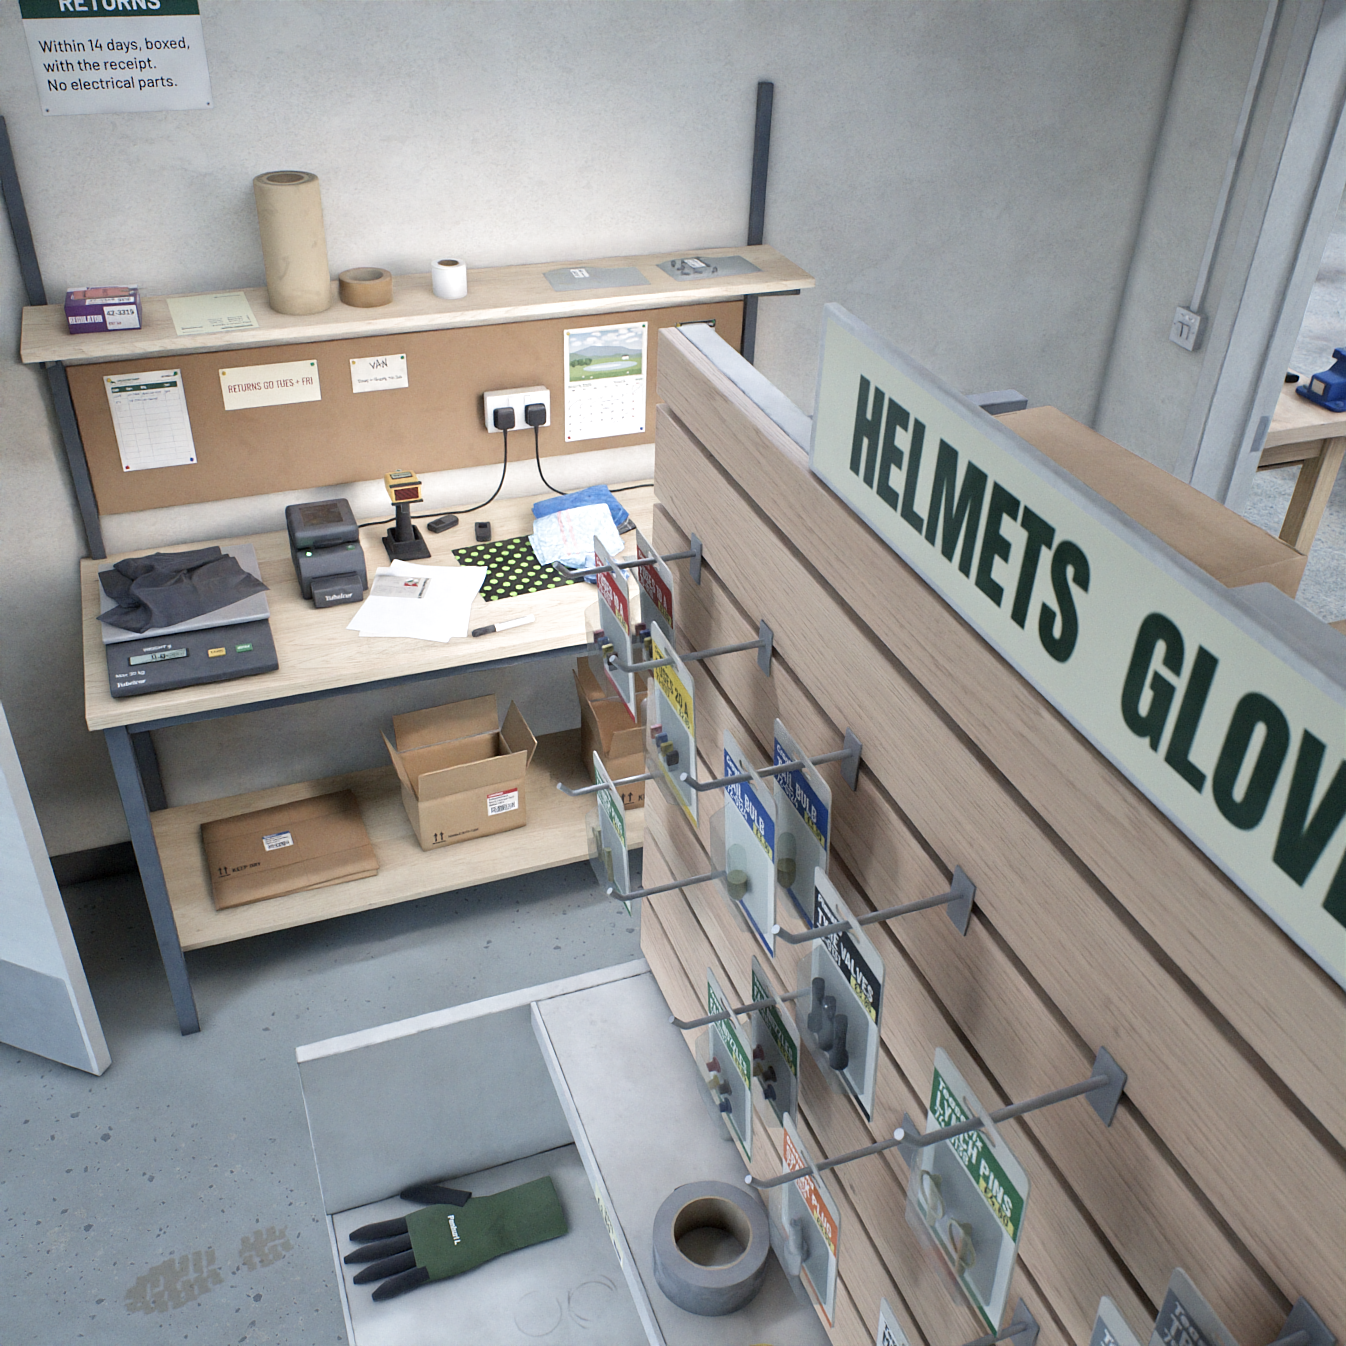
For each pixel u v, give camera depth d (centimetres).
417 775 327.3
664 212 295.0
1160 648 62.2
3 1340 240.0
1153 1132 69.9
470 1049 155.7
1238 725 58.2
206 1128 277.8
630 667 102.4
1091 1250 76.5
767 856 92.4
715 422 108.1
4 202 248.4
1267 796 57.3
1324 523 519.4
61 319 252.2
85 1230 258.1
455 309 263.5
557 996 156.1
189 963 314.9
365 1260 157.3
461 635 269.5
